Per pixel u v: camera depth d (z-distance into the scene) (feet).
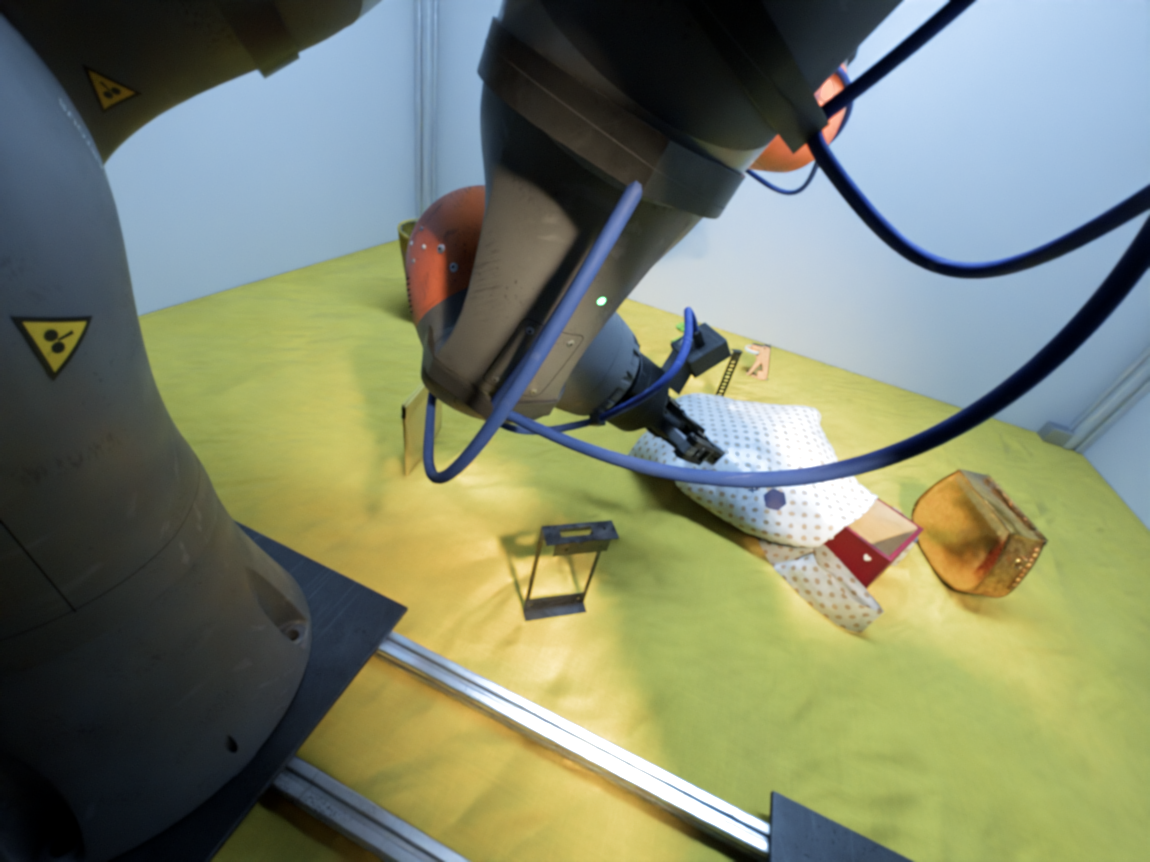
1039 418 3.552
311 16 0.713
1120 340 3.158
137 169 2.353
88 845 0.907
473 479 2.093
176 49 0.694
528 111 0.622
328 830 1.106
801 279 3.650
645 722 1.426
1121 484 3.084
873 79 0.639
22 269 0.476
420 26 3.599
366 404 2.363
